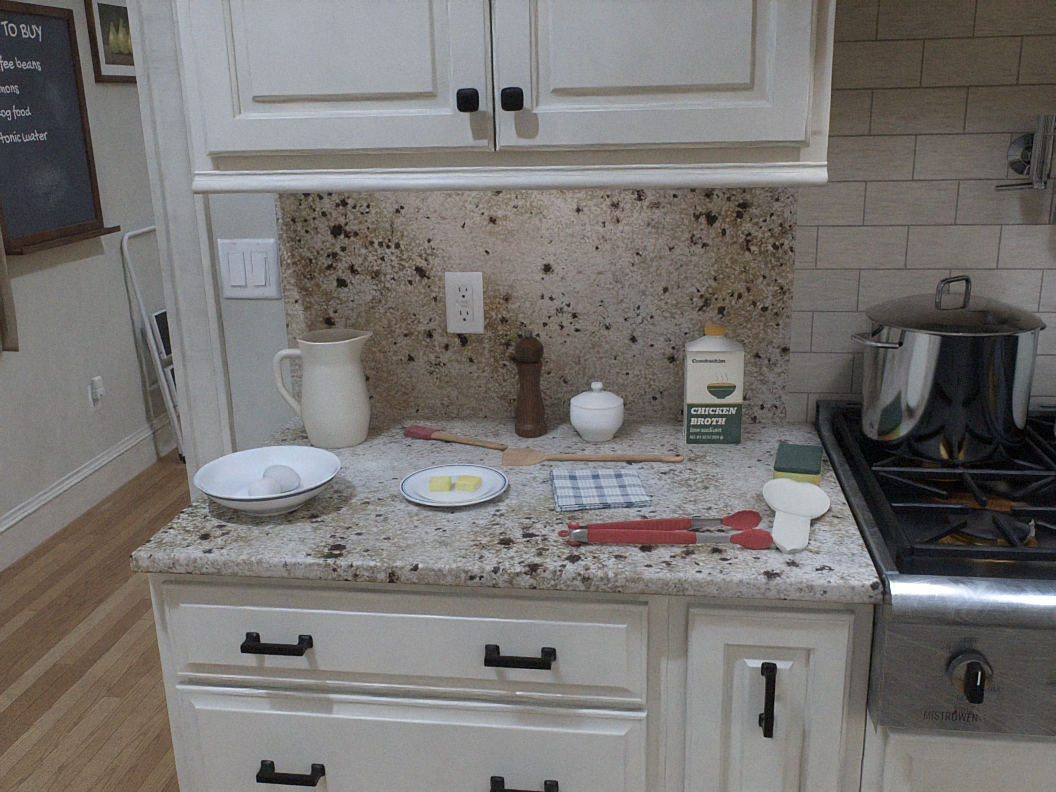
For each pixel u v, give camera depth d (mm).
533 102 1417
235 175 1522
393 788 1431
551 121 1418
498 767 1397
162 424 4467
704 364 1683
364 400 1753
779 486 1489
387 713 1402
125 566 3414
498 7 1384
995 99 1633
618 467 1628
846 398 1807
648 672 1345
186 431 2023
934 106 1648
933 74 1635
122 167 4144
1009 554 1228
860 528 1386
